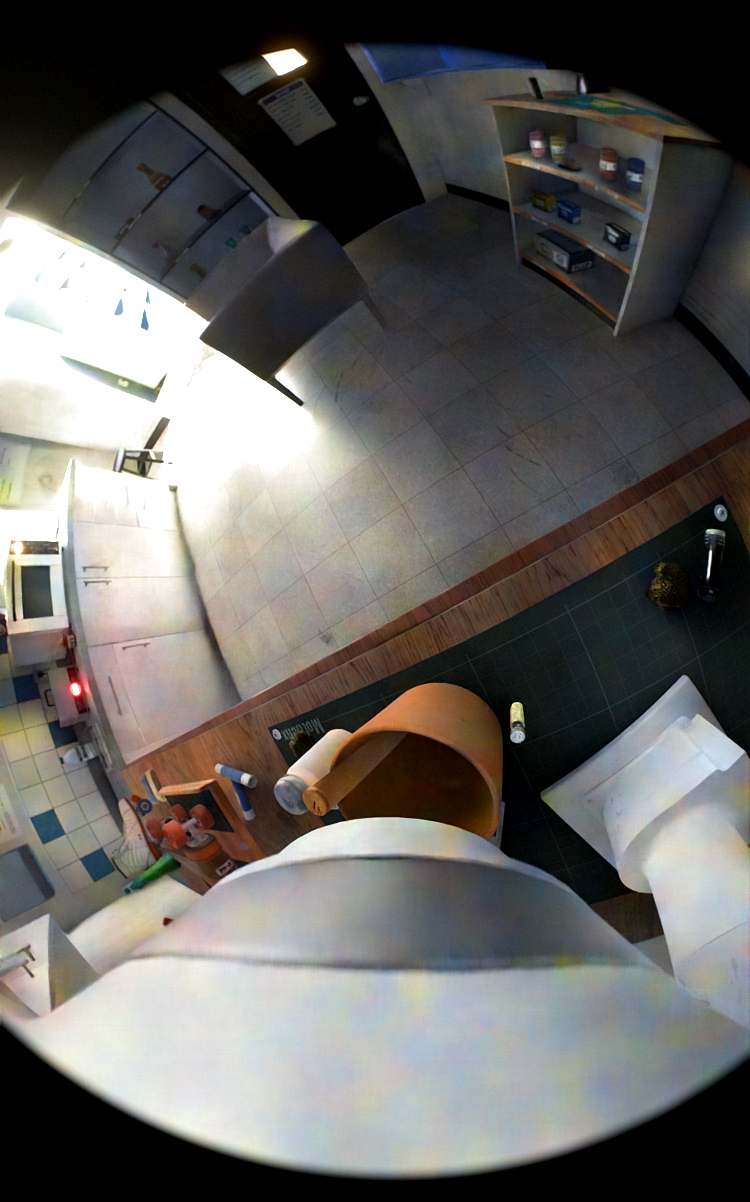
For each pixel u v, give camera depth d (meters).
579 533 0.221
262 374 1.057
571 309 0.808
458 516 1.138
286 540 1.470
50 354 0.935
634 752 0.198
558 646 0.233
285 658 1.536
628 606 0.206
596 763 0.213
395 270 1.086
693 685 0.176
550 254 0.655
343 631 1.379
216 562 1.715
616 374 0.804
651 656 0.200
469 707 0.225
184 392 1.887
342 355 1.266
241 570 1.621
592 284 0.663
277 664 1.564
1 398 0.598
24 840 0.450
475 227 0.851
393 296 1.117
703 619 0.177
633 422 0.818
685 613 0.185
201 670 1.507
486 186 0.605
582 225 0.409
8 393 0.624
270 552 1.519
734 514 0.156
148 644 1.273
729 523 0.158
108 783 1.024
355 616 1.348
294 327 0.903
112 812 0.952
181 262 0.781
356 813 0.209
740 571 0.157
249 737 0.397
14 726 0.681
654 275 0.396
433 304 1.048
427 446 1.155
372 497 1.269
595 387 0.854
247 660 1.663
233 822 0.435
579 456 0.931
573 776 0.222
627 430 0.835
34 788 0.641
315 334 1.001
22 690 0.795
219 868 0.381
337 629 1.391
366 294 0.895
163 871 0.468
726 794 0.108
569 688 0.231
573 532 0.223
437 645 0.277
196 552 1.806
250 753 0.402
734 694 0.163
